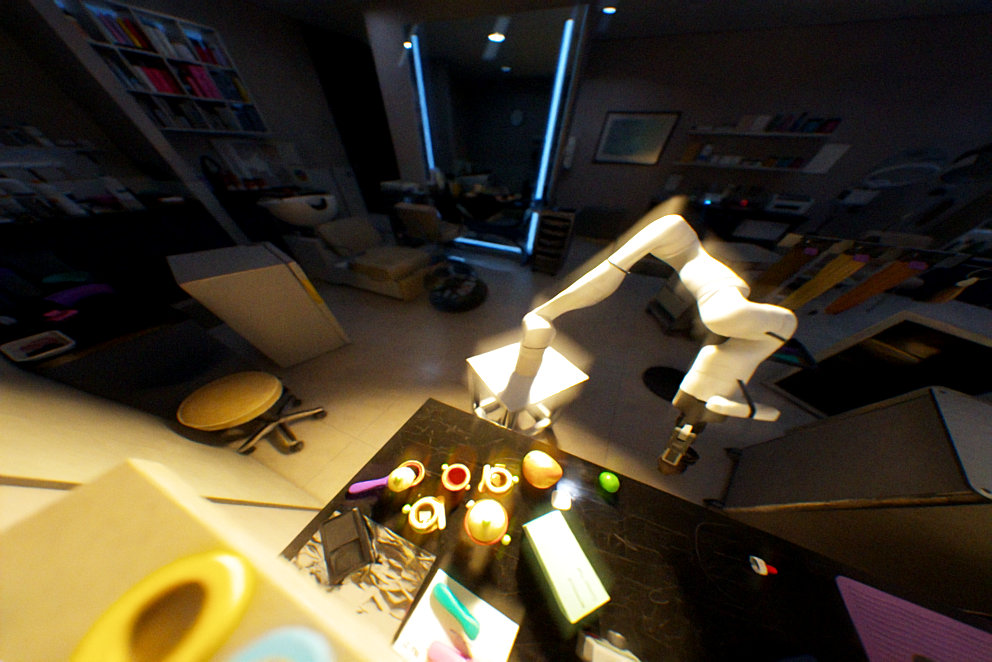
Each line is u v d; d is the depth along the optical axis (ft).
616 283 2.012
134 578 0.474
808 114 8.133
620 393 5.341
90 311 3.208
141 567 0.486
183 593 0.461
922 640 1.263
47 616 0.434
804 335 7.374
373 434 4.383
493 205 9.133
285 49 8.334
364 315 7.297
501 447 1.987
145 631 0.425
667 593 1.366
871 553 2.412
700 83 8.529
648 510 1.679
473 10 6.311
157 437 2.578
